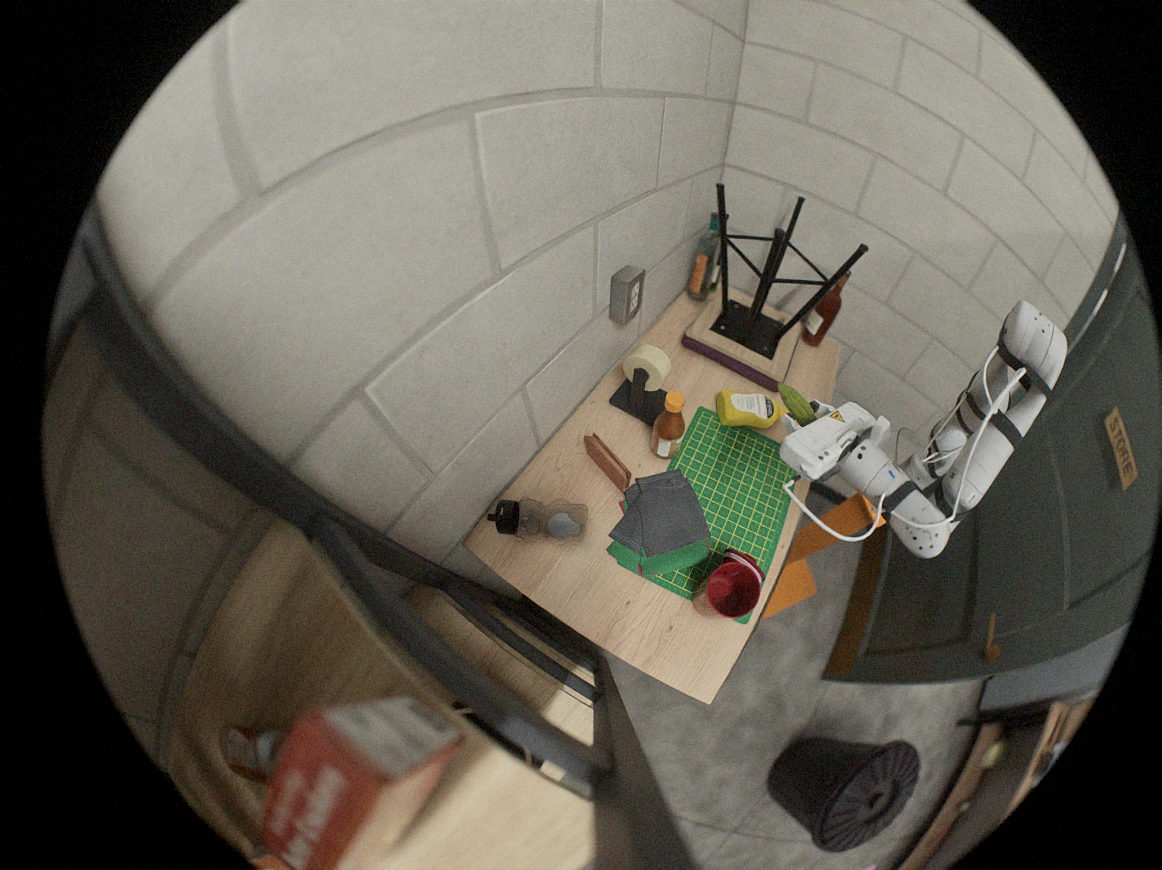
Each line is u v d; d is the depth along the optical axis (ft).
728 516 2.324
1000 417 0.772
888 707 3.190
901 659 2.447
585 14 0.684
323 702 0.543
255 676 0.510
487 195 1.057
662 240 2.587
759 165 2.597
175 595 0.405
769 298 3.723
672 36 1.078
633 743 0.826
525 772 0.533
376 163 0.640
